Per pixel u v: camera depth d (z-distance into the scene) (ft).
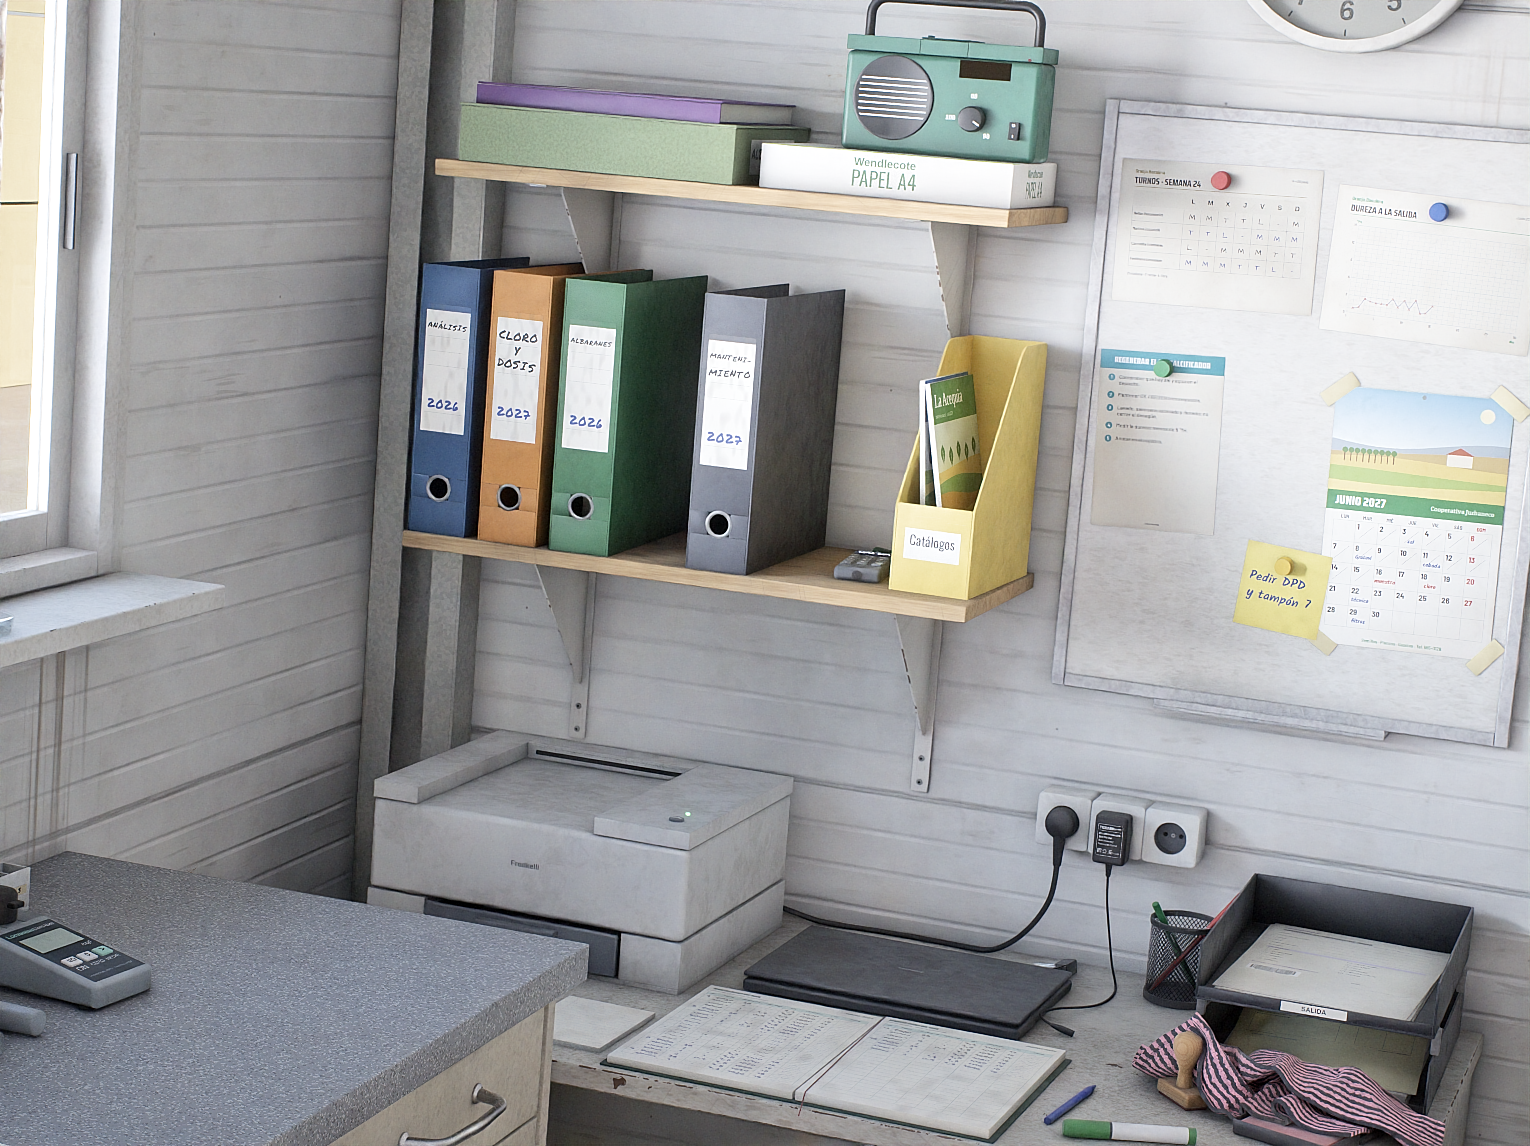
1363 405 11.506
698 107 11.379
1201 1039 10.549
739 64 12.215
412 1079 8.981
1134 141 11.680
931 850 12.358
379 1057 8.897
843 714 12.414
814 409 11.967
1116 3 11.670
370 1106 8.729
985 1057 10.770
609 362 11.525
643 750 12.737
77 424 10.691
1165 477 11.800
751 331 11.314
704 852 11.418
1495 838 11.580
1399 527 11.518
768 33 12.157
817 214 12.183
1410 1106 10.602
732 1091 10.331
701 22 12.247
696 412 12.413
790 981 11.389
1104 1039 11.224
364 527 12.753
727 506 11.434
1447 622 11.502
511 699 12.917
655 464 12.019
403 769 11.892
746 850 11.857
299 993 9.434
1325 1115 10.438
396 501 12.763
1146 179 11.679
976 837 12.286
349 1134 8.891
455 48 12.608
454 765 12.024
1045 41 11.781
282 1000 9.353
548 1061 10.268
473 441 11.789
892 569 11.387
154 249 10.902
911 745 12.331
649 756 12.443
